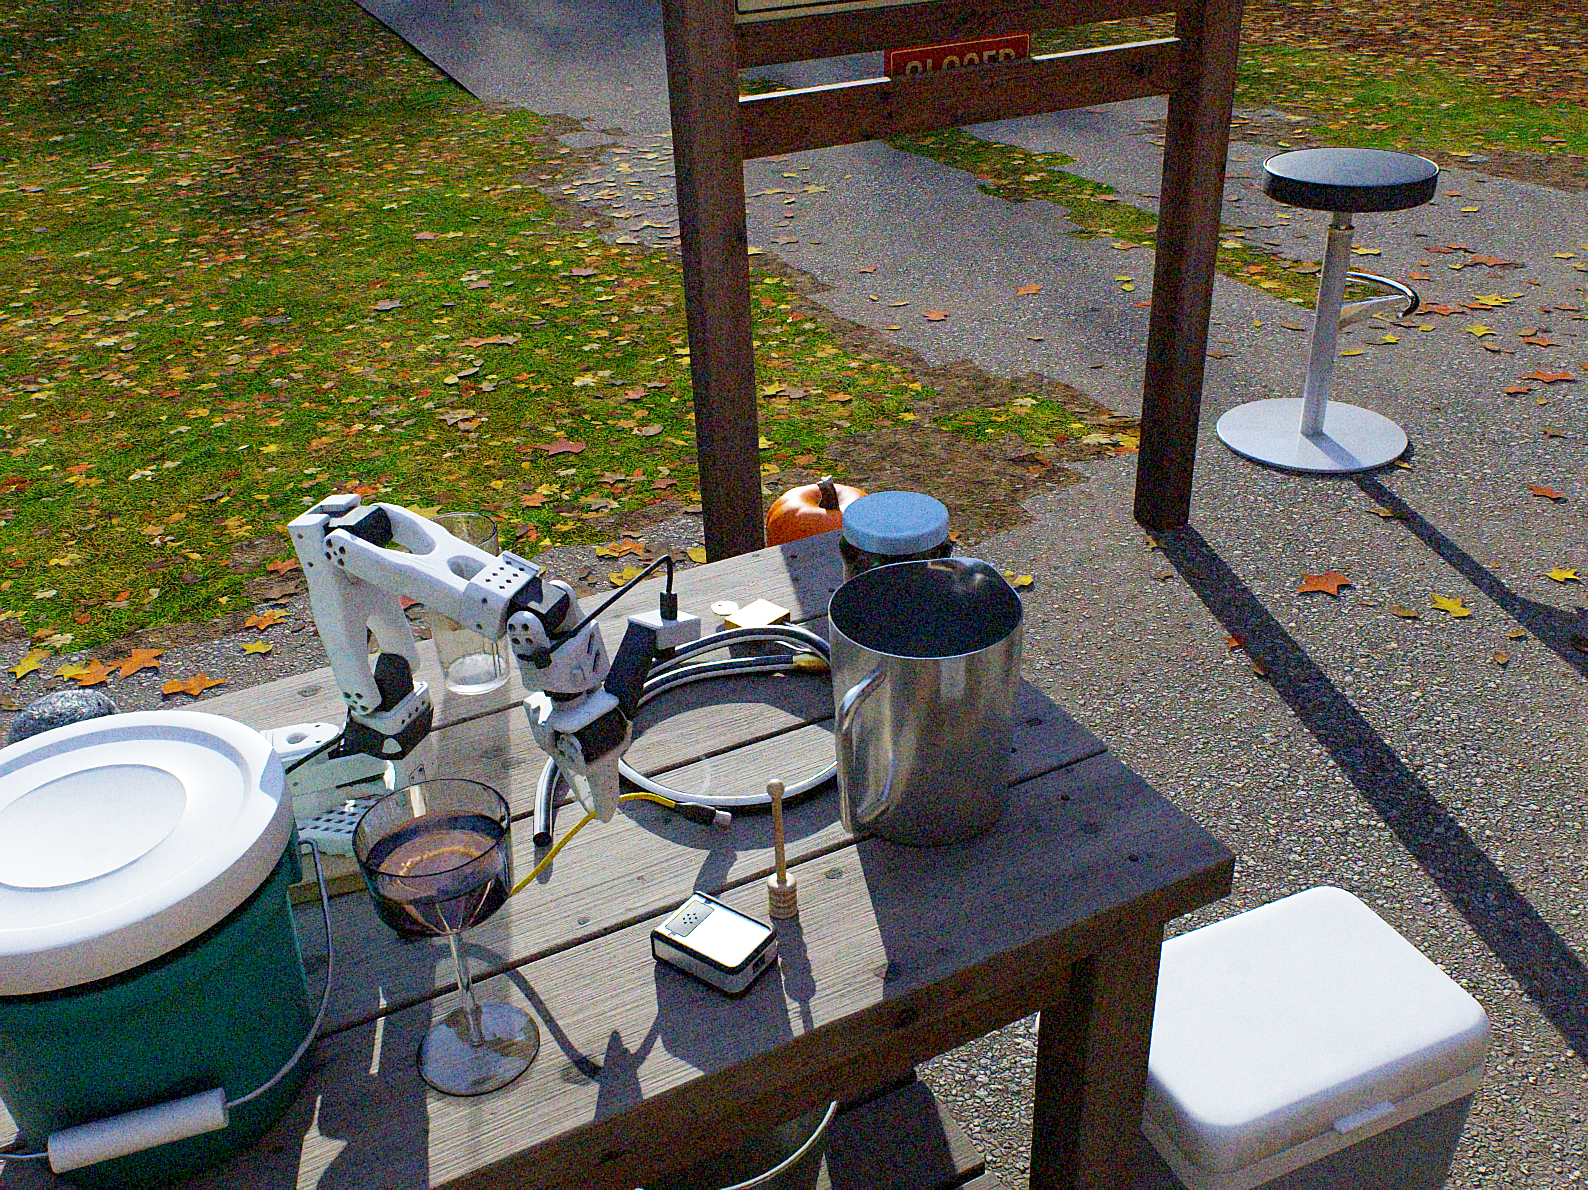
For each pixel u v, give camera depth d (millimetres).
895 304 4599
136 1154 786
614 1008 907
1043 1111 1172
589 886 1010
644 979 928
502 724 1191
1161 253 2912
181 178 6619
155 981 725
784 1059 882
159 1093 769
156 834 766
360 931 980
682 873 1018
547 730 923
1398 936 1576
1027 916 964
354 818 1030
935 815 1014
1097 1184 1166
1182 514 3172
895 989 911
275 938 808
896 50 2479
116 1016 734
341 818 1031
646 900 995
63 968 694
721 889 1005
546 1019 902
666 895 998
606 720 932
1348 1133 1430
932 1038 1016
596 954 950
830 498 2995
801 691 1215
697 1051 874
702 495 2673
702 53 2234
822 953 942
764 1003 906
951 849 1028
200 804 788
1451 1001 1490
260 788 792
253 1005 795
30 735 1069
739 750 1145
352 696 975
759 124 2380
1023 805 1068
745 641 1260
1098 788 1082
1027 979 960
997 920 962
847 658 978
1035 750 1128
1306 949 1564
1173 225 2858
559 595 917
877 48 2392
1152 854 1014
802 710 1190
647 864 1028
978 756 996
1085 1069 1089
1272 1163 1398
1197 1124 1374
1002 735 1006
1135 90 2692
